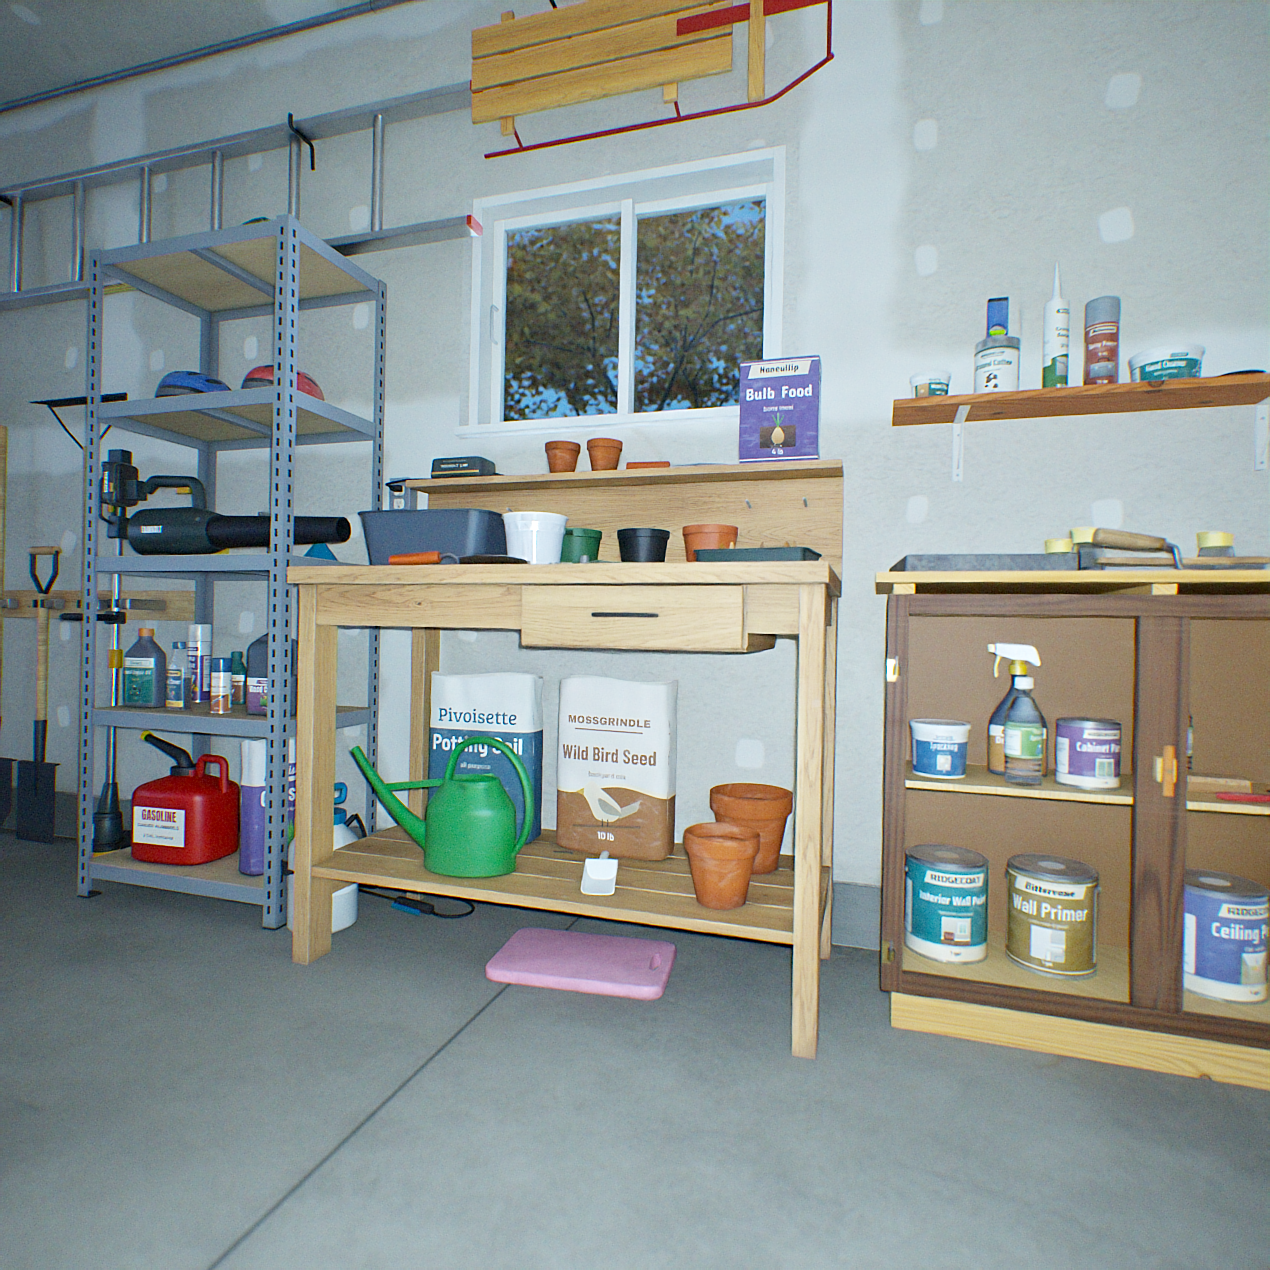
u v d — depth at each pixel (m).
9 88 2.660
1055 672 1.629
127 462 2.387
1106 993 1.379
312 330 2.371
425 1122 1.172
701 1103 1.232
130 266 2.163
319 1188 1.030
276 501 1.898
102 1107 1.192
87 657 2.092
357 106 2.227
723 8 1.848
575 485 2.039
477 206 2.196
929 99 1.823
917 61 1.832
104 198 2.644
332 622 1.697
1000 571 1.351
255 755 1.992
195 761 2.453
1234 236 1.633
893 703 1.446
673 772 1.837
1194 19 1.658
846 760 1.871
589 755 1.852
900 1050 1.402
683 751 1.998
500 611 1.569
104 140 2.646
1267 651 1.514
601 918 2.016
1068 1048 1.392
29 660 2.742
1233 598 1.282
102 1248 0.925
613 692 1.830
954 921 1.490
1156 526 1.674
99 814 2.339
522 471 2.146
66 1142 1.111
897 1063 1.359
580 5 1.962
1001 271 1.772
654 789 1.792
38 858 2.430
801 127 1.915
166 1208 0.990
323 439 2.335
